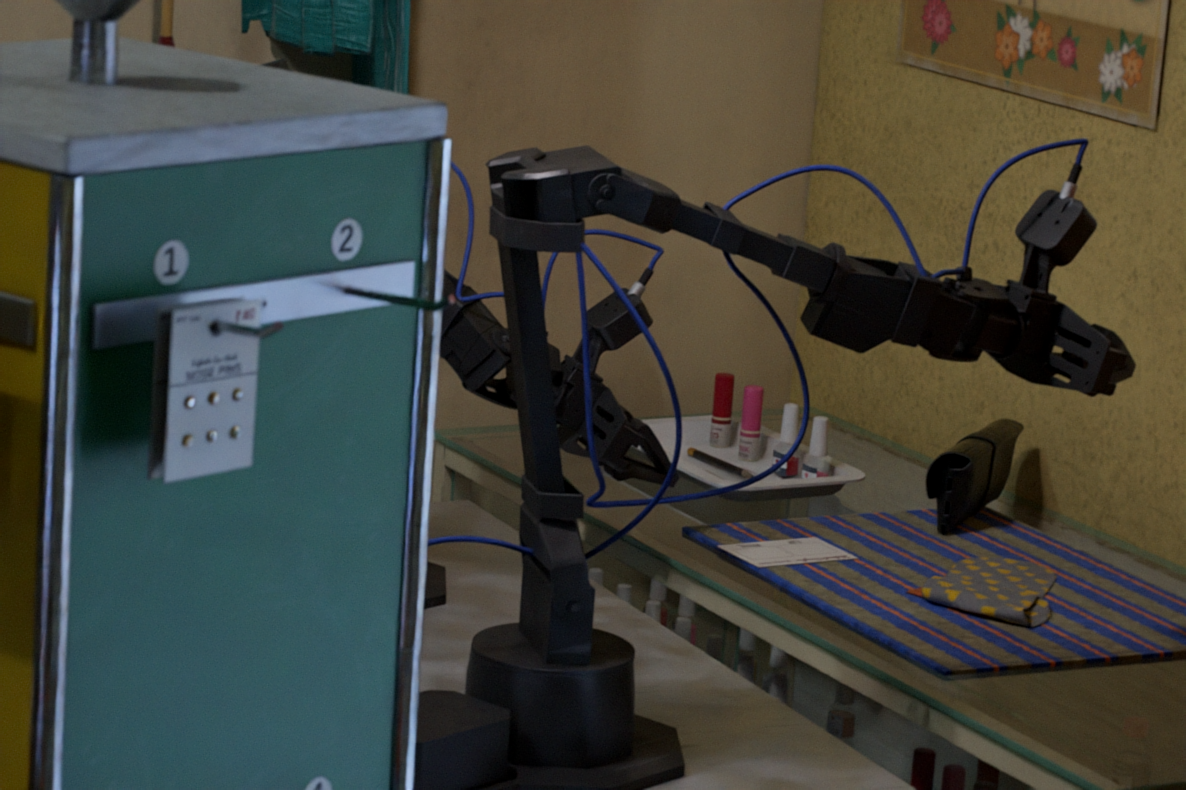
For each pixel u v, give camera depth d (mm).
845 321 2625
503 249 2562
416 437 1789
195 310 1610
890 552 3159
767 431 3504
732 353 3719
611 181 2515
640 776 2592
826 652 2900
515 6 3497
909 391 3572
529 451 2595
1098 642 2929
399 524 1796
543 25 3517
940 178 3505
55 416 1599
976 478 3234
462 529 3260
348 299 1730
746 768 2655
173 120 1640
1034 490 3395
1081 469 3329
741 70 3643
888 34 3572
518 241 2527
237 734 1736
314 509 1746
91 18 1723
